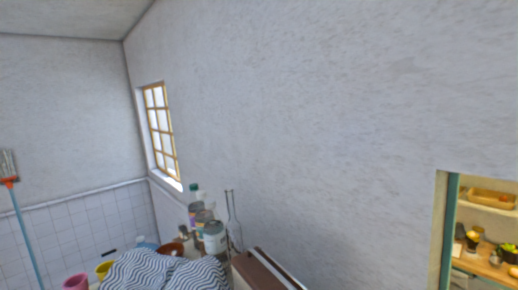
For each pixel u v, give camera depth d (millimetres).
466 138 391
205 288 551
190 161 1360
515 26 327
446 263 532
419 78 425
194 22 1007
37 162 1774
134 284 651
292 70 647
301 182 706
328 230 662
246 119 857
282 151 743
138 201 2245
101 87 1968
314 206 684
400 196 492
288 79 665
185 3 1035
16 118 1678
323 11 542
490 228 1870
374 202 539
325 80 574
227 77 898
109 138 2045
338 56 536
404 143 466
